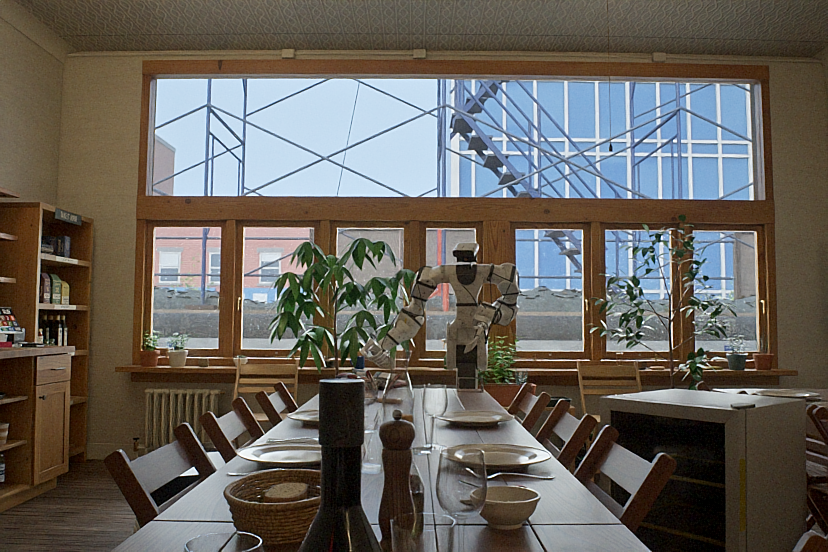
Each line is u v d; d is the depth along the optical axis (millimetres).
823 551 932
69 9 4900
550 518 1236
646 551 1052
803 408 2244
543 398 2886
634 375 5204
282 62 5676
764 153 5637
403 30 5299
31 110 5211
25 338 4648
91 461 5393
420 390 3540
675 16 4980
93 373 5527
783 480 2139
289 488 1186
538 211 5596
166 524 1175
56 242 5195
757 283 5629
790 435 2179
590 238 5626
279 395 3237
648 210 5595
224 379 5508
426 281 3854
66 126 5657
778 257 5582
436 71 5670
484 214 5594
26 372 4147
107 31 5295
